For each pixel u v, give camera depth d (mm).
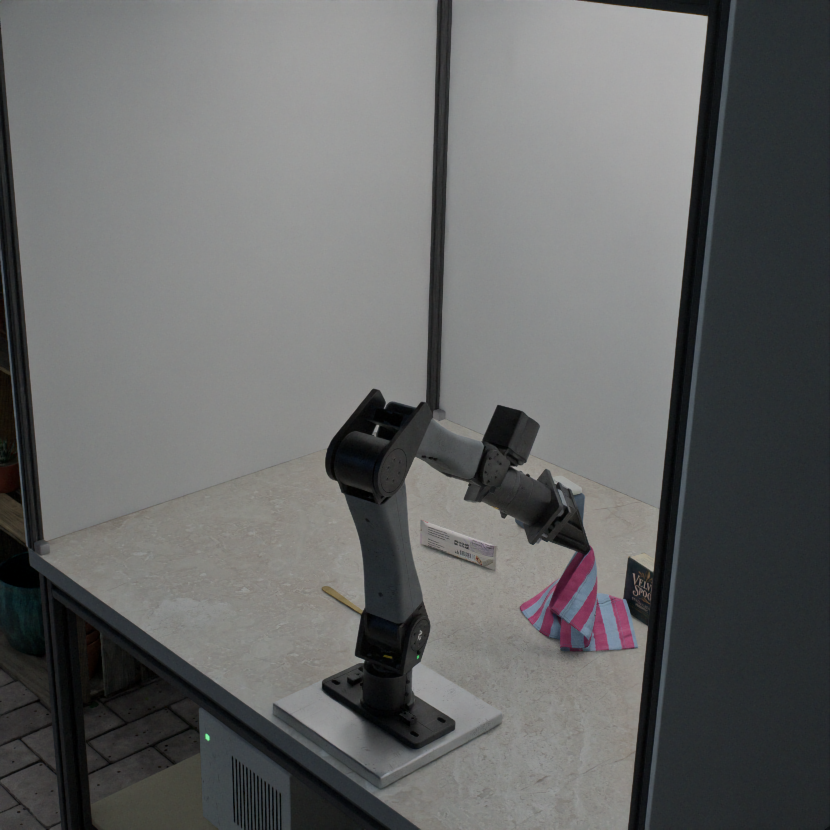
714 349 1193
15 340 2128
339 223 2533
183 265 2325
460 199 2645
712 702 1376
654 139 2281
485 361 2701
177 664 1994
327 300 2567
